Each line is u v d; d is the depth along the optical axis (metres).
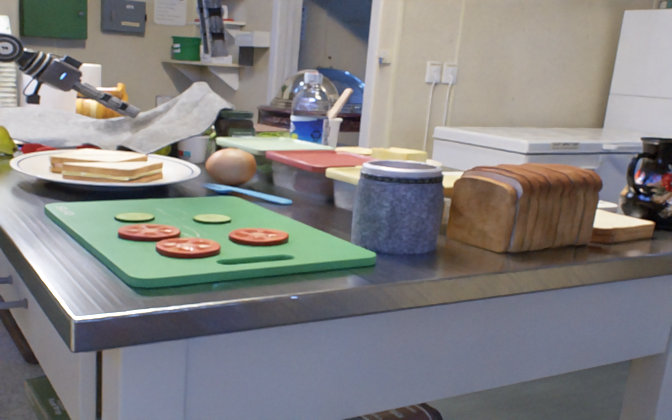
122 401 0.675
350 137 5.416
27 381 1.622
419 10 3.293
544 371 0.959
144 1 5.001
